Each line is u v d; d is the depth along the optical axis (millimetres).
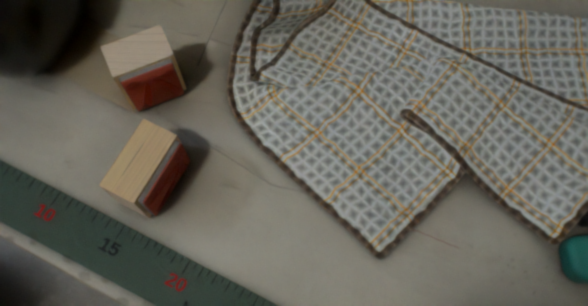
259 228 369
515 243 371
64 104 395
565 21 415
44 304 1058
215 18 423
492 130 376
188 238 366
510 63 410
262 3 383
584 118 393
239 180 380
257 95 391
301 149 385
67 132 388
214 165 383
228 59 411
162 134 346
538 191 373
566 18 416
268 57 405
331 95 374
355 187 377
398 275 361
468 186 383
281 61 396
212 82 404
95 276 356
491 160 374
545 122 377
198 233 367
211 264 361
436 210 377
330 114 381
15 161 380
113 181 335
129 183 335
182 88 390
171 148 346
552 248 370
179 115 395
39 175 377
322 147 386
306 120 385
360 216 370
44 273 1077
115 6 424
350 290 357
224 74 407
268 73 382
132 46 355
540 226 368
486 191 374
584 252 349
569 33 415
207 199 375
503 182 375
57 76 403
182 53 412
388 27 413
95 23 418
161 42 357
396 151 383
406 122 379
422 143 380
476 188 383
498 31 413
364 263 363
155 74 357
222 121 394
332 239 368
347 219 369
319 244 367
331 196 374
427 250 367
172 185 365
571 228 361
